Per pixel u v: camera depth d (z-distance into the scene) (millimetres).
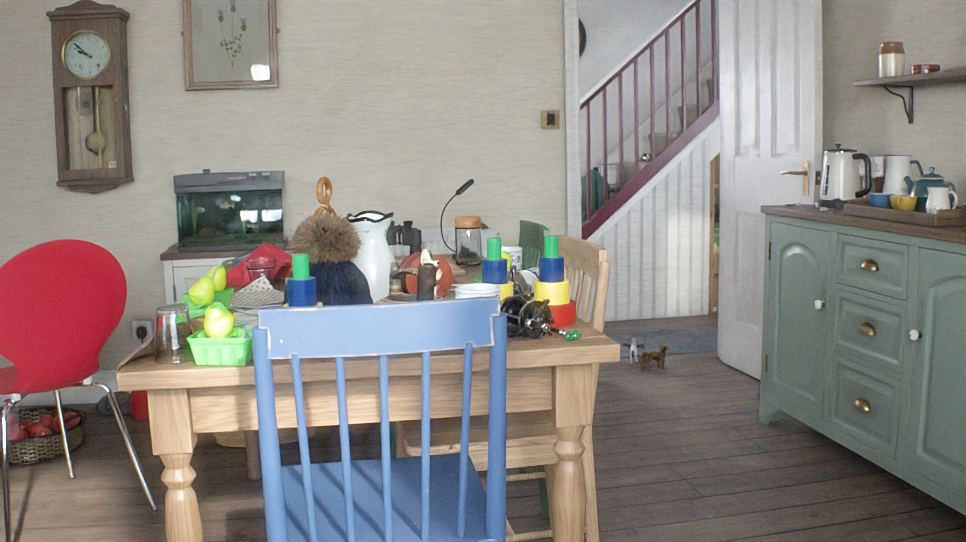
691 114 5970
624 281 5470
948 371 2247
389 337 1296
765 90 3779
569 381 1605
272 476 1327
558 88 4030
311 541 1386
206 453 3165
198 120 3772
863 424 2665
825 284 2865
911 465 2412
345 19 3823
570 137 4052
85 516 2573
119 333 3832
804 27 3430
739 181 4072
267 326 1275
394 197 3968
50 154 3677
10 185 3662
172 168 3780
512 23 3953
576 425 1619
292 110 3837
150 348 1506
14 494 2733
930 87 2878
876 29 3165
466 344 1330
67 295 2332
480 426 2030
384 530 1410
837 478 2751
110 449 3201
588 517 2007
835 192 3037
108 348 3832
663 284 5518
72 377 2408
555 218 4111
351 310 1282
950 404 2240
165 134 3755
